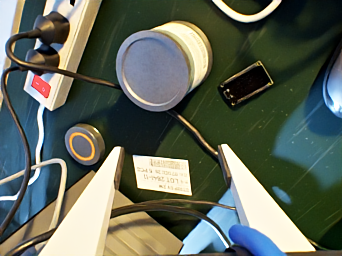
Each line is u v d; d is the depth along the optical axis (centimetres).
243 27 35.0
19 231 39.3
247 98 37.8
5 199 64.7
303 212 40.5
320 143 36.4
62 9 39.8
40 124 52.1
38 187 60.4
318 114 35.3
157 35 31.0
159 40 31.5
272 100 36.7
